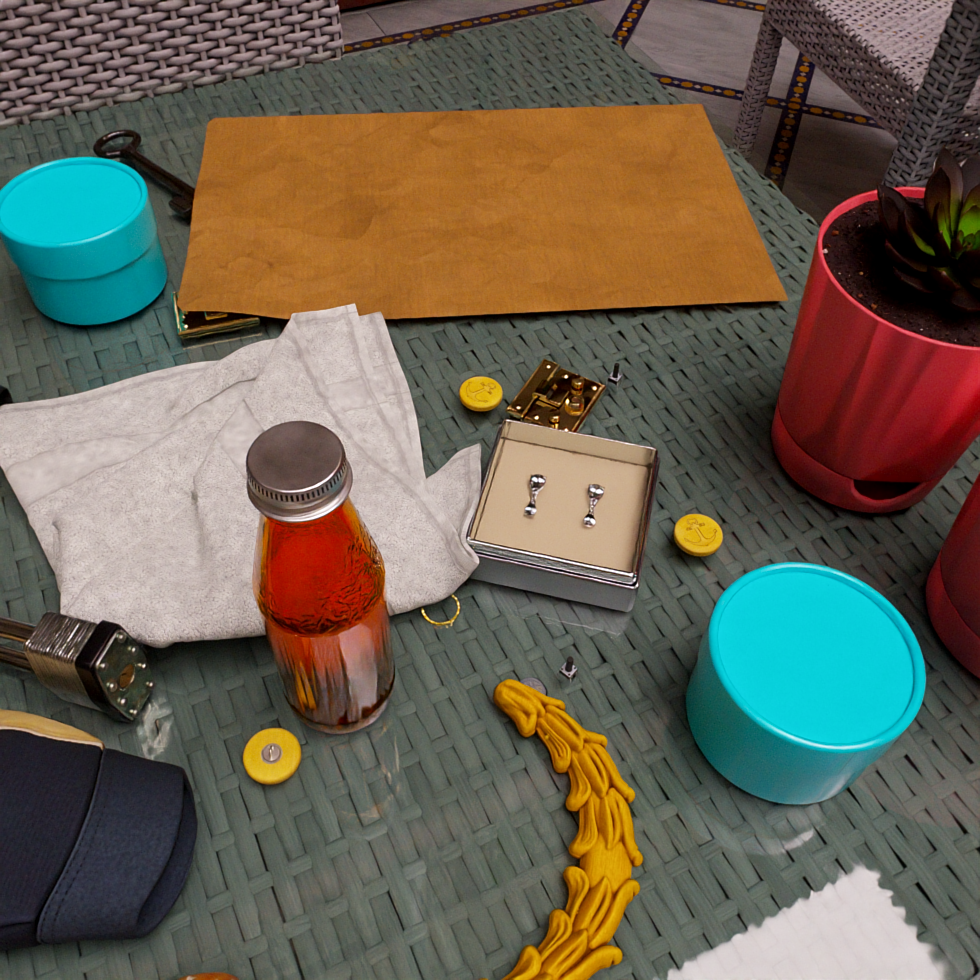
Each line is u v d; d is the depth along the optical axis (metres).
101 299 0.591
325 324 0.587
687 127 0.763
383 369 0.584
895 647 0.410
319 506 0.322
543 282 0.641
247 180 0.698
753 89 1.800
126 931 0.366
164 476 0.508
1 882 0.363
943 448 0.481
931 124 1.202
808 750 0.380
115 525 0.481
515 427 0.527
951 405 0.450
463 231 0.673
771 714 0.389
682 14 2.478
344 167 0.716
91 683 0.409
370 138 0.740
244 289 0.614
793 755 0.386
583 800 0.419
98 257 0.568
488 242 0.666
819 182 2.033
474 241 0.666
